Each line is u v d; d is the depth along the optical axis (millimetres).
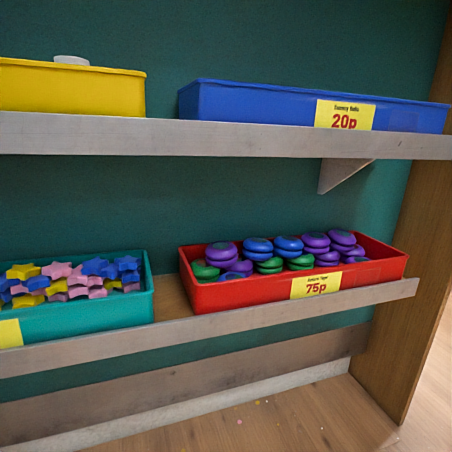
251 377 609
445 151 388
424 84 513
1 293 350
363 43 449
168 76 373
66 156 365
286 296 392
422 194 550
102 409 508
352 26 434
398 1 445
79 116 235
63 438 539
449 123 496
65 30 323
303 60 426
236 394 658
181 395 559
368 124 345
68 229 394
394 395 639
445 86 498
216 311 361
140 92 255
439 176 518
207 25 369
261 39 397
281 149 306
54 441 535
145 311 328
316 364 668
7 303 364
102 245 416
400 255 466
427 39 485
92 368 477
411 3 453
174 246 455
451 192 500
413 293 470
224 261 419
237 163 444
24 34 313
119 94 249
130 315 323
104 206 400
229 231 479
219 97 278
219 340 549
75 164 371
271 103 297
